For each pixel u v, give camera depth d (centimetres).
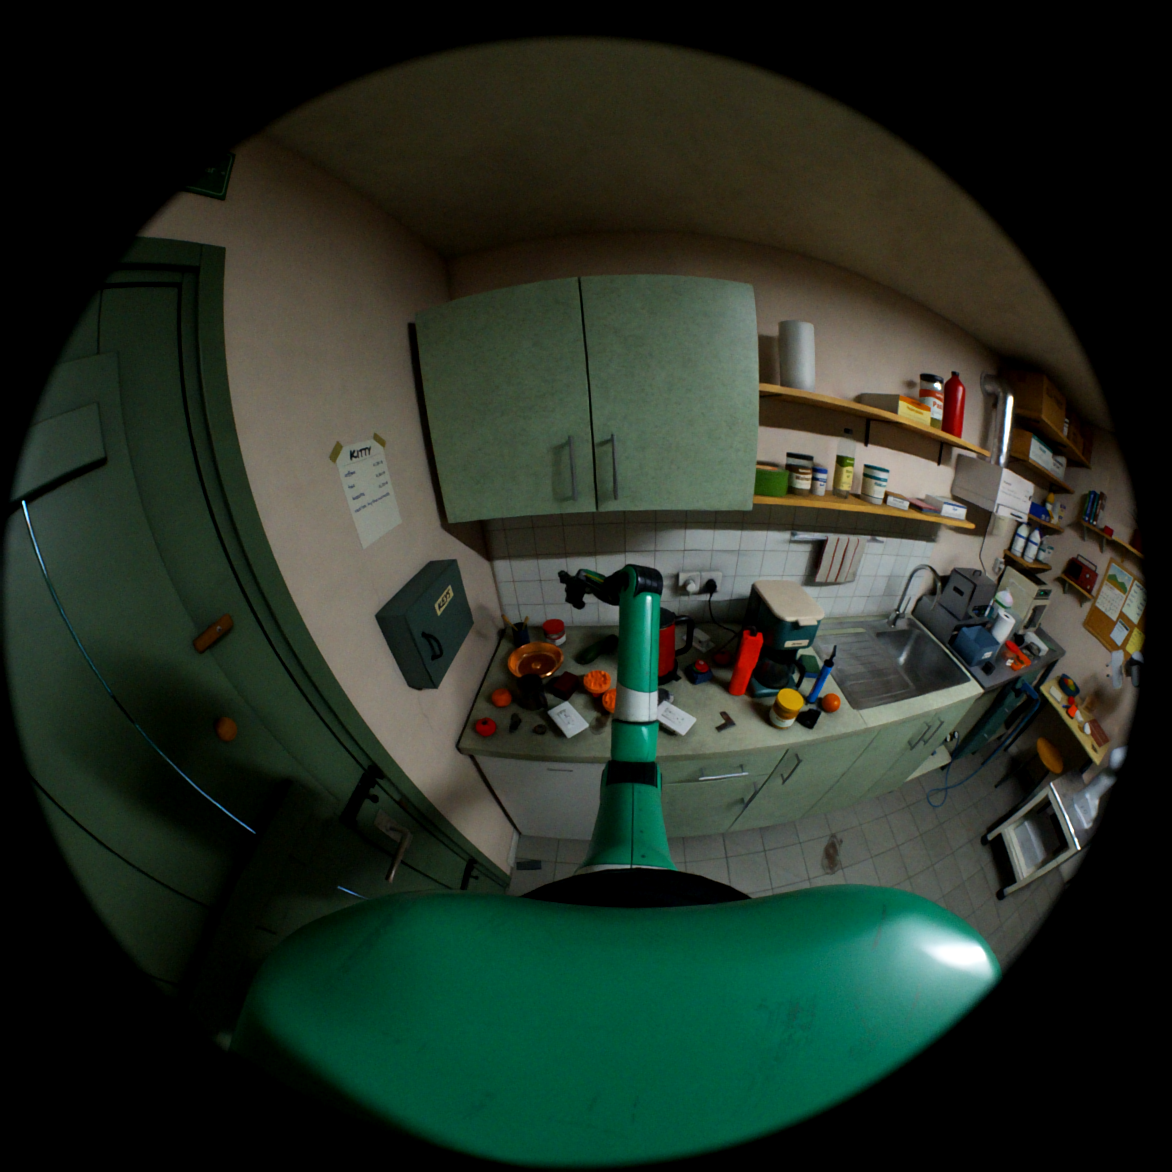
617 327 53.7
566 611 130.6
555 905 5.5
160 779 12.2
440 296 66.2
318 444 39.5
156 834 9.0
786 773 84.9
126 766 8.7
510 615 134.2
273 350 25.3
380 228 33.3
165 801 11.8
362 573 53.8
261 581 30.7
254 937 13.4
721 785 88.8
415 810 62.2
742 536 106.8
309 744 37.6
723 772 84.1
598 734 86.7
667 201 39.7
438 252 57.5
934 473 77.5
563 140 19.9
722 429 63.2
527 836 133.6
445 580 72.4
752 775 85.2
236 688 26.5
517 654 116.8
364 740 49.2
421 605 62.0
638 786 40.9
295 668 37.1
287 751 31.7
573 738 86.2
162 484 15.4
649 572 57.2
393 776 55.6
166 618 16.6
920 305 42.4
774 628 78.0
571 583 74.3
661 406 62.4
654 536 110.7
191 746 17.4
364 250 32.8
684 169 26.3
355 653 51.2
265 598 31.7
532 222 50.6
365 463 52.1
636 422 65.0
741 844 115.5
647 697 52.9
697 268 61.1
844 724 73.5
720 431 63.5
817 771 84.9
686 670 103.3
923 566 85.0
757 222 40.5
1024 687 51.6
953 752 97.1
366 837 44.8
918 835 80.5
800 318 63.3
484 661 114.9
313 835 31.5
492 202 39.0
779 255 51.9
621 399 62.5
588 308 51.8
